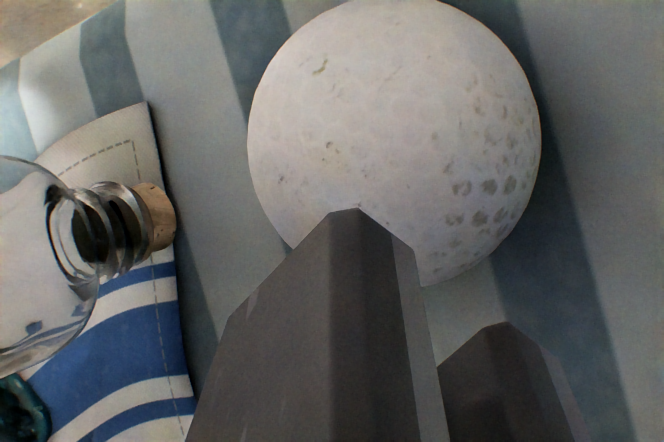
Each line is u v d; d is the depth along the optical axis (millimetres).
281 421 65
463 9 147
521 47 143
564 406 84
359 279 75
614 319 143
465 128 116
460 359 92
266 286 89
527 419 78
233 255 191
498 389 83
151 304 209
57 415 243
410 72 115
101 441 235
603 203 140
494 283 155
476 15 146
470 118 116
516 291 153
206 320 201
